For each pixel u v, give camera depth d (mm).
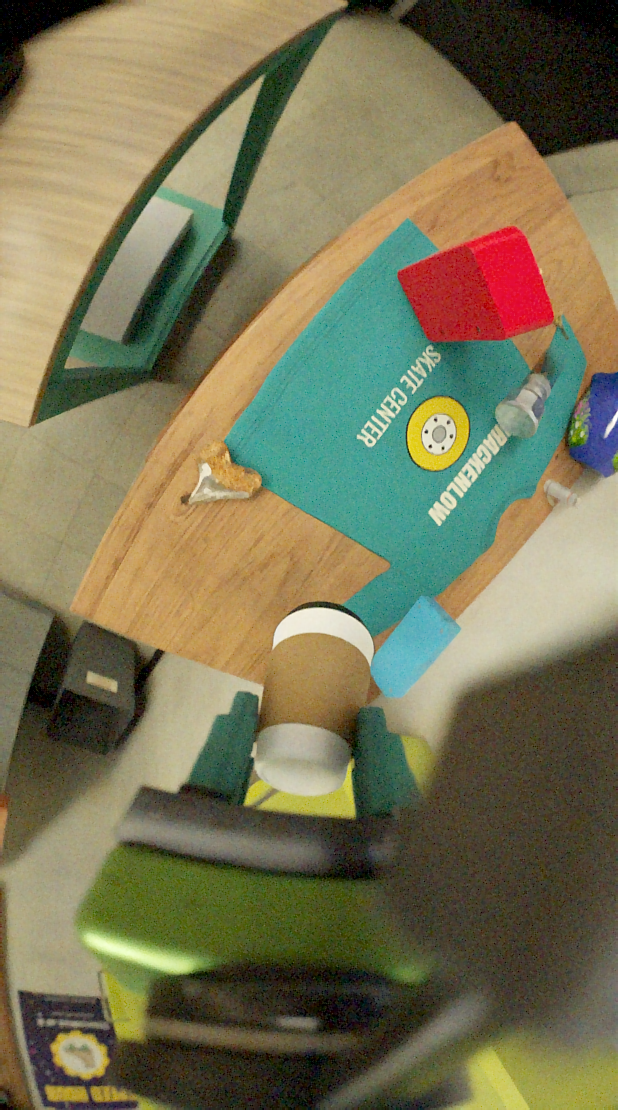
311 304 247
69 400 291
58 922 651
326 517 364
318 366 277
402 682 453
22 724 1186
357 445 330
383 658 488
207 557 346
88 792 1198
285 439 303
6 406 198
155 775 1038
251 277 868
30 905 630
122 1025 311
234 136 537
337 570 407
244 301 909
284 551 371
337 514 366
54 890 746
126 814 70
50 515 1048
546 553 468
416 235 225
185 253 667
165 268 671
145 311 726
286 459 316
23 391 199
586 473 459
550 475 440
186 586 354
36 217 122
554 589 438
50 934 591
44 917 630
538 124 486
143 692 1436
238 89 110
